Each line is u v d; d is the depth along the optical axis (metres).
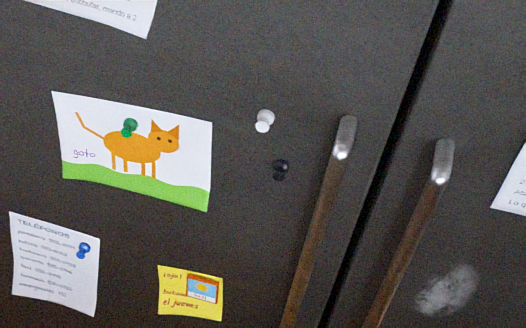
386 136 0.838
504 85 0.743
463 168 0.829
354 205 0.926
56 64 0.937
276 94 0.849
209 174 0.975
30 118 1.024
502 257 0.900
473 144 0.803
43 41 0.917
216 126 0.915
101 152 1.021
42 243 1.225
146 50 0.871
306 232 0.989
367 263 0.990
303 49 0.795
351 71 0.793
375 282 1.010
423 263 0.953
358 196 0.913
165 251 1.126
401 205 0.899
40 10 0.885
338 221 0.955
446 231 0.902
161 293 1.194
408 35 0.741
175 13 0.820
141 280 1.202
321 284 1.052
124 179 1.039
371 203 0.999
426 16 0.721
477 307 0.975
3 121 1.049
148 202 1.060
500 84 0.743
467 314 0.990
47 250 1.235
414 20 0.728
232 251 1.071
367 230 0.949
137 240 1.131
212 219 1.037
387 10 0.731
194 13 0.812
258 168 0.939
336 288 1.152
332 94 0.822
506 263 0.904
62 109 0.987
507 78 0.736
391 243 0.949
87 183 1.079
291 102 0.849
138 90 0.919
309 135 0.874
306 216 0.969
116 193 1.071
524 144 0.781
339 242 0.981
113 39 0.877
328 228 0.970
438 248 0.926
